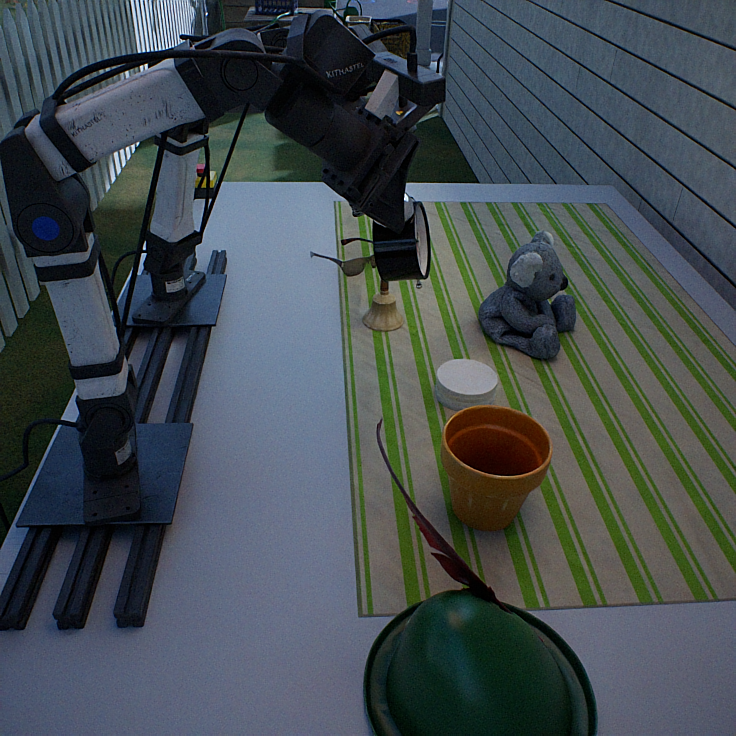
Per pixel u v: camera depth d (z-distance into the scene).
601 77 2.275
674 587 0.842
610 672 0.748
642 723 0.701
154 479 0.920
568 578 0.850
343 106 0.920
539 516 0.934
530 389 1.172
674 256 1.629
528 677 0.648
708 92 1.651
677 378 1.212
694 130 1.718
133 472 0.916
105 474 0.896
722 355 1.278
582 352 1.272
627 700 0.722
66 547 0.866
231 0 6.584
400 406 1.123
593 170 2.360
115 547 0.869
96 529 0.854
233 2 6.596
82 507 0.874
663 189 1.882
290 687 0.724
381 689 0.722
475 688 0.627
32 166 0.643
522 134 3.164
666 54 1.846
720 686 0.736
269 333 1.294
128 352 1.209
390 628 0.779
